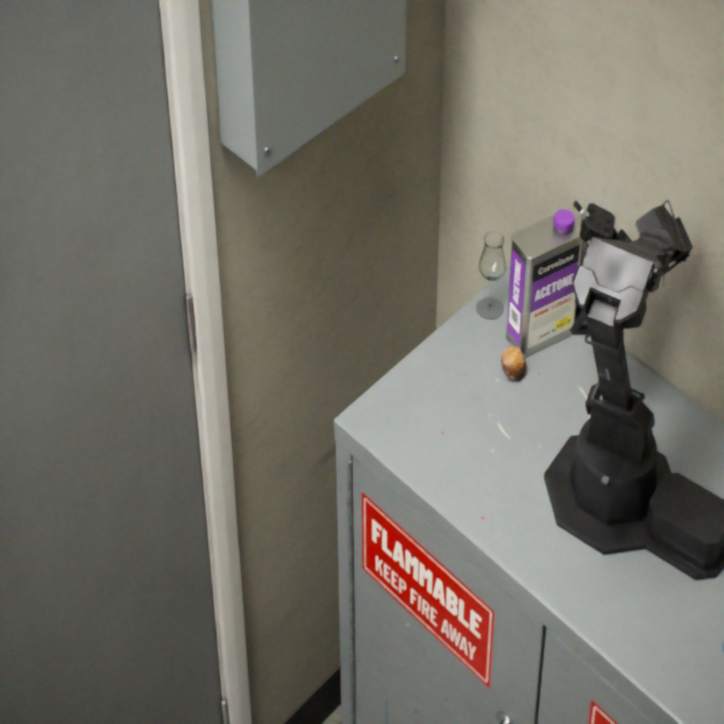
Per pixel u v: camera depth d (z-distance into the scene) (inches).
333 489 109.96
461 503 88.48
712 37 82.17
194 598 101.67
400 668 99.48
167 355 89.55
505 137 98.06
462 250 106.21
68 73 75.23
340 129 93.93
